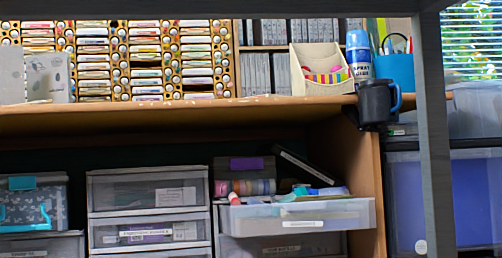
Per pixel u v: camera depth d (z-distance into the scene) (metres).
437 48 1.240
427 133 1.227
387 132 1.752
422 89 1.239
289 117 2.112
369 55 2.028
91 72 2.211
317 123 2.308
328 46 2.098
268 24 2.316
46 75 2.056
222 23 2.294
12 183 1.860
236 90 2.292
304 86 1.943
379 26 2.102
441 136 1.230
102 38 2.225
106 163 2.335
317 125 2.309
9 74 1.926
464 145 1.931
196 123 2.137
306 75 1.955
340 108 1.942
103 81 2.218
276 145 2.024
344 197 1.894
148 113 1.806
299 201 1.896
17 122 1.846
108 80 2.221
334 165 2.157
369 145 1.869
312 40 2.336
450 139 1.926
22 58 1.942
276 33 2.317
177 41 2.264
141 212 1.924
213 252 2.011
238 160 1.987
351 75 1.978
